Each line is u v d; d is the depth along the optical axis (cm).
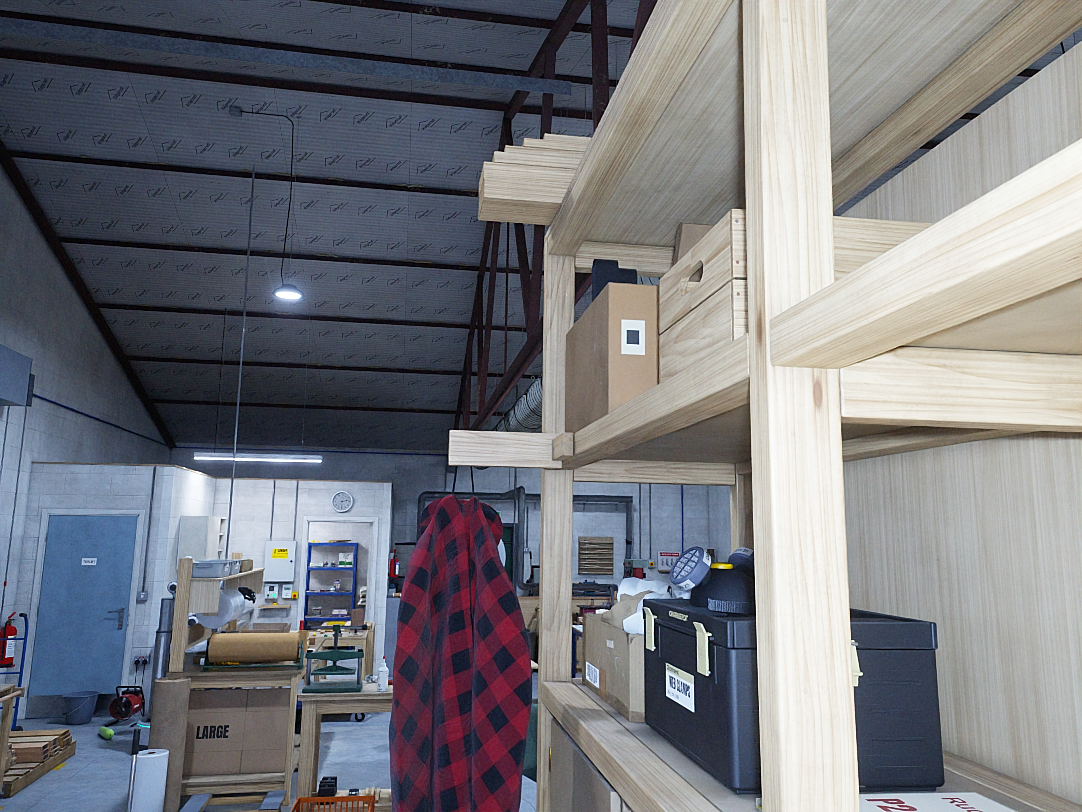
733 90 137.5
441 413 1339.2
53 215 896.0
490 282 840.0
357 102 768.2
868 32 122.0
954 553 134.1
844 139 153.9
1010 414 79.9
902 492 148.3
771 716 73.4
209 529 966.7
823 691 72.9
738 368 83.7
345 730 815.1
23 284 865.5
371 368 1207.3
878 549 155.0
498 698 159.1
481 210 193.7
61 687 872.9
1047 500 115.7
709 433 147.0
